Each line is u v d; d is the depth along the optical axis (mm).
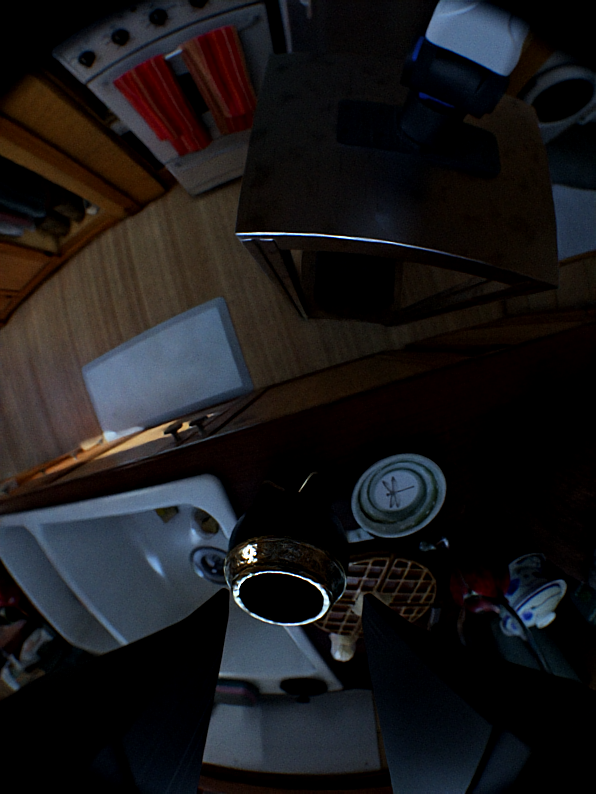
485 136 187
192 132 553
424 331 1092
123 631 373
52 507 286
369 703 332
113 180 726
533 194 207
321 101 197
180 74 348
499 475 225
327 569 142
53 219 833
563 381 226
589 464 124
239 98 456
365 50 346
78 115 358
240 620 495
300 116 203
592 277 517
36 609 405
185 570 535
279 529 152
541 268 229
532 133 182
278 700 375
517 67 298
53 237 928
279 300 1087
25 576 393
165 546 520
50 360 1176
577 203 850
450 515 264
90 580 366
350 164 217
